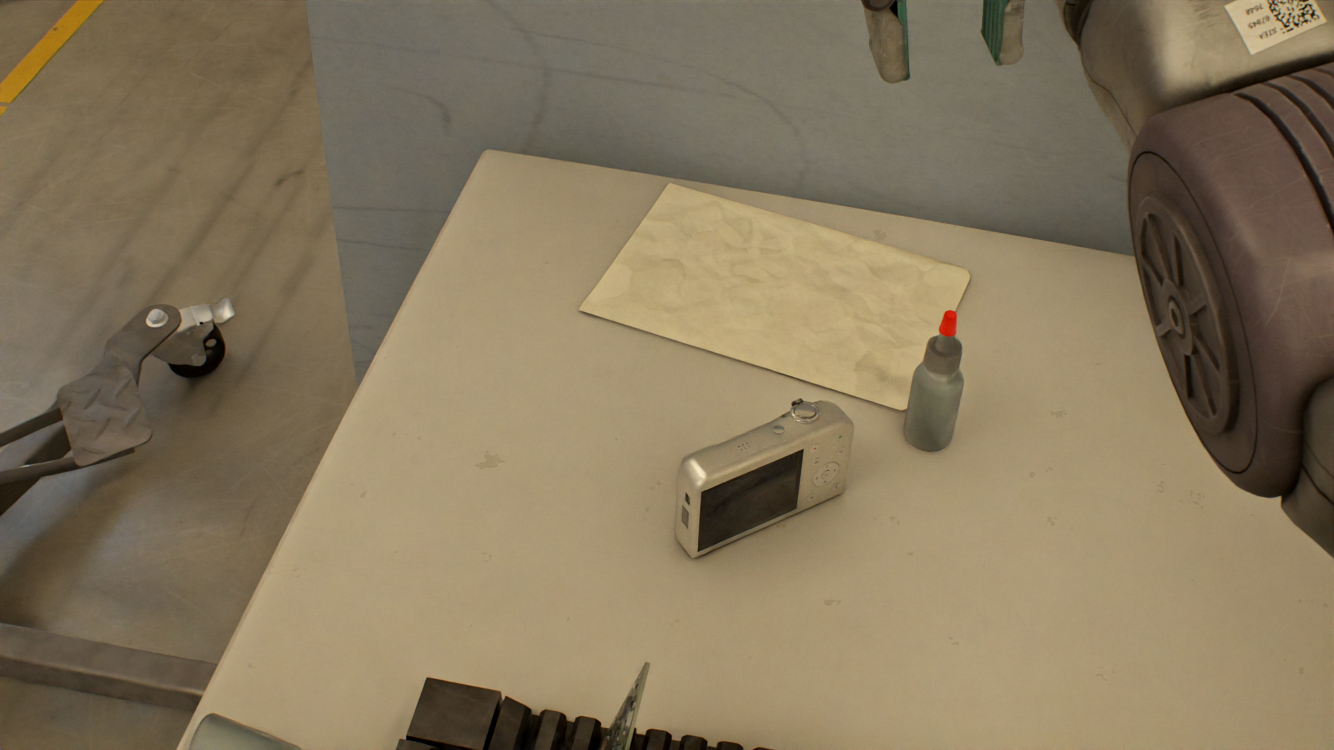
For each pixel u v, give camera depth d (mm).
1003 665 790
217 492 1997
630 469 880
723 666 787
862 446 897
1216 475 886
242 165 2487
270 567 823
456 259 1003
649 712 766
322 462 879
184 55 2713
